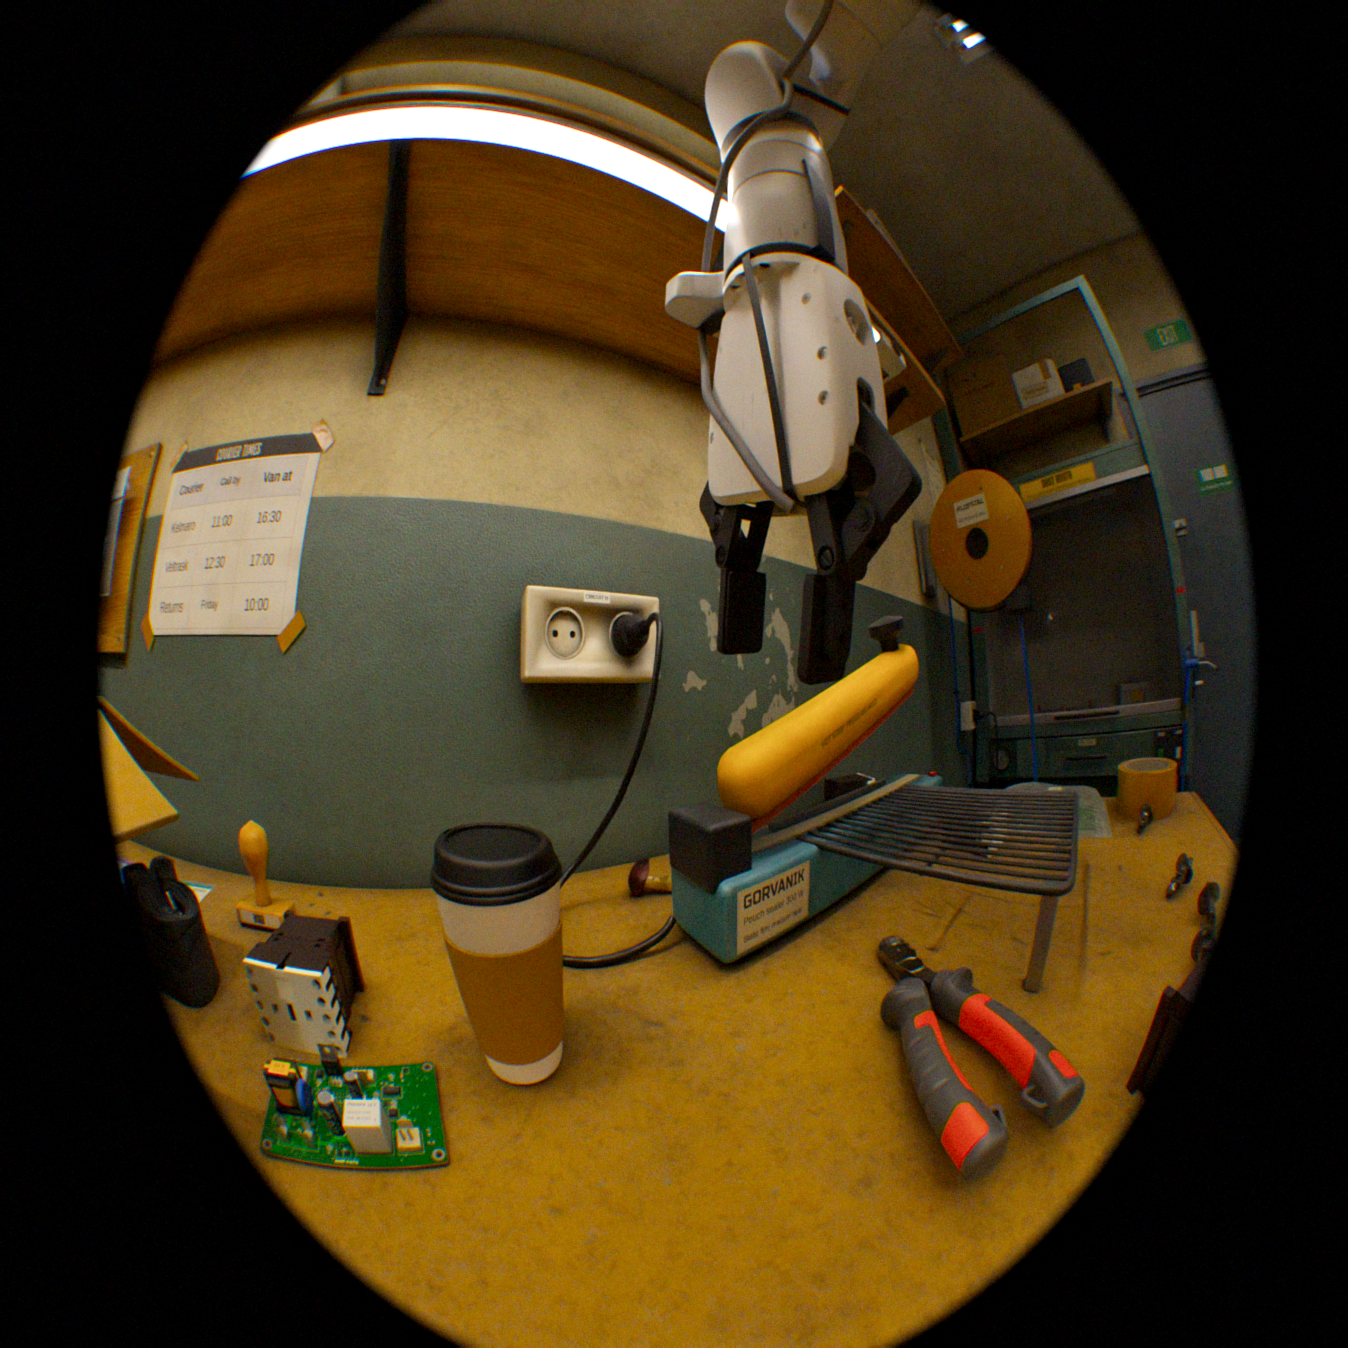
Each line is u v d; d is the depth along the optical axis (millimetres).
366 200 160
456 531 371
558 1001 148
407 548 340
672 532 518
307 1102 52
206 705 182
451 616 364
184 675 159
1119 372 460
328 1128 53
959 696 1084
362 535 311
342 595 297
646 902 343
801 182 124
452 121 127
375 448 317
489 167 197
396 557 333
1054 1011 95
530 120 157
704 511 241
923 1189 56
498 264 312
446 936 131
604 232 304
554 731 416
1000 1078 83
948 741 1001
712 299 189
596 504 462
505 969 127
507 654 395
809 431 144
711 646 536
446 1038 144
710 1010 195
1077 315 772
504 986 126
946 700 1005
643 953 259
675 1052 162
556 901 155
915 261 1239
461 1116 100
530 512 418
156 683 123
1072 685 1112
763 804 273
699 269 361
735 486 191
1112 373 689
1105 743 667
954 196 807
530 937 136
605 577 462
